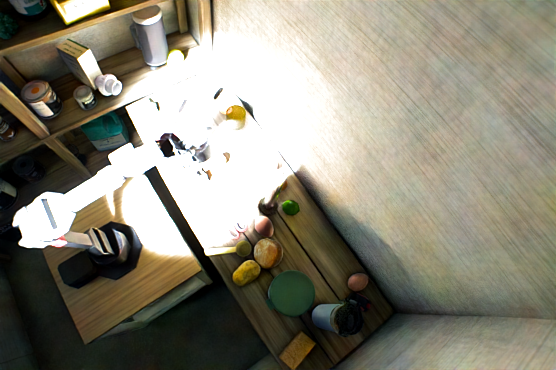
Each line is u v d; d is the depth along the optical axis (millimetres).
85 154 1461
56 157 1428
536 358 426
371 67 572
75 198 605
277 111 1021
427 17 419
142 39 1080
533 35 319
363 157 745
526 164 400
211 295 1675
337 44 617
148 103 1134
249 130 1182
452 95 453
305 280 860
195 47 1310
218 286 1701
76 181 1396
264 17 791
